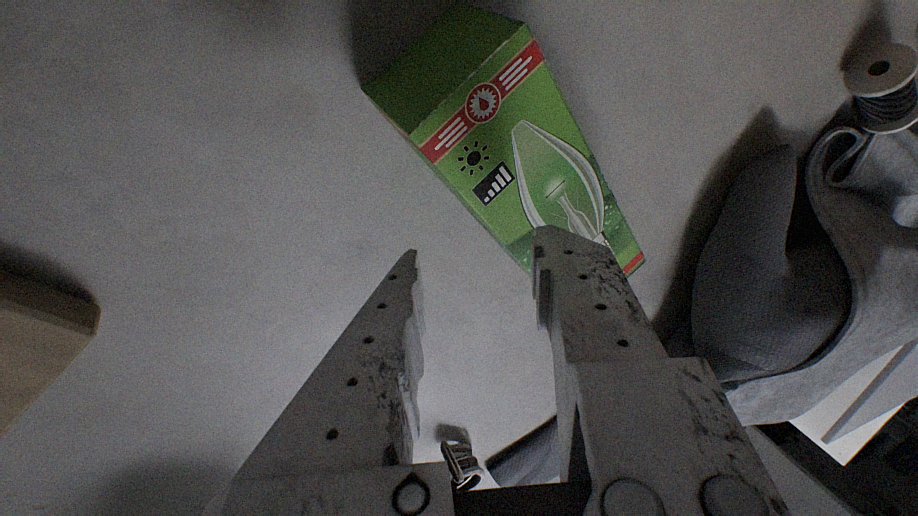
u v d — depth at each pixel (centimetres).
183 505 19.0
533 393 26.7
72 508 16.6
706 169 22.7
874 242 24.8
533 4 14.3
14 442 14.3
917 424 433.0
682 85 18.9
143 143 11.6
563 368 7.9
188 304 14.4
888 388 130.8
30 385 12.2
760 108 22.0
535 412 28.0
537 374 25.8
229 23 11.1
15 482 15.1
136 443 16.3
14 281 11.5
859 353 27.2
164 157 12.0
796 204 28.7
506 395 25.5
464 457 24.7
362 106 13.6
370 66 13.1
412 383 8.7
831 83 23.5
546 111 12.0
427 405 22.8
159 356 15.0
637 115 18.7
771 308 22.7
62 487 16.0
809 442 465.9
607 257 10.0
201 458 18.1
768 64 20.6
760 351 23.8
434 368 21.5
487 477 29.8
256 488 5.6
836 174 27.1
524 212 13.6
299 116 13.0
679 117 19.9
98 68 10.5
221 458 18.5
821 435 136.1
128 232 12.6
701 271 24.9
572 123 12.6
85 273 12.6
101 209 12.0
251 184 13.4
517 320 22.4
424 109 10.8
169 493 18.3
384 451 6.5
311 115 13.1
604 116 17.9
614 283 9.2
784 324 22.9
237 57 11.6
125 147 11.5
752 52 19.7
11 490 15.1
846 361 27.6
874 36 23.0
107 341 13.9
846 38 22.1
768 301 22.7
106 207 12.0
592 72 16.6
